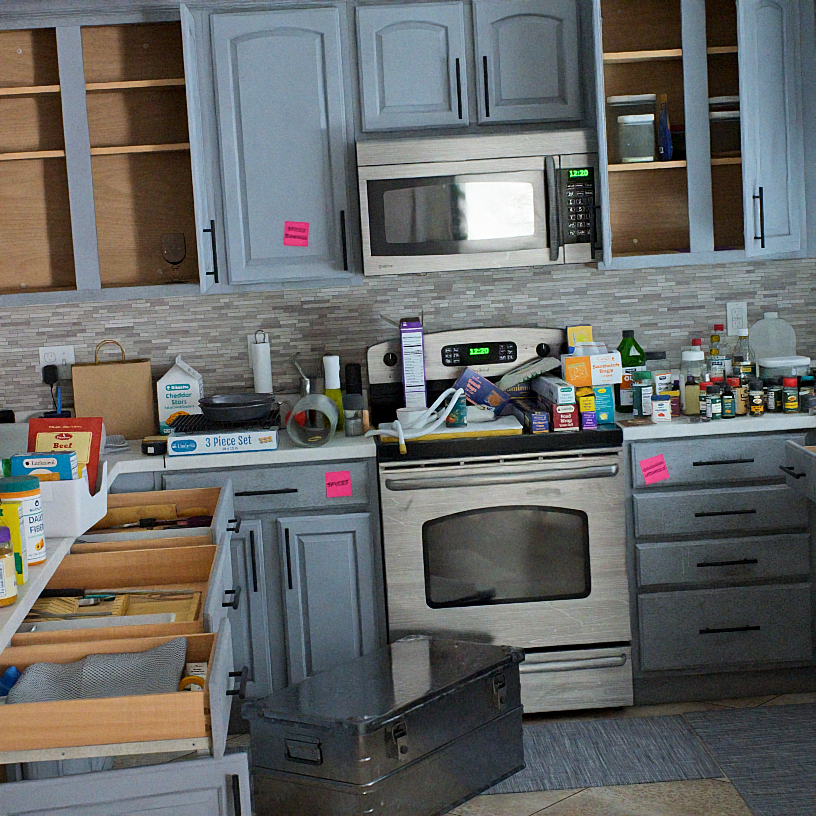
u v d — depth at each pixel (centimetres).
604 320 621.5
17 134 602.3
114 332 612.6
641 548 567.8
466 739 501.0
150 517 532.4
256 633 564.1
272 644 566.9
